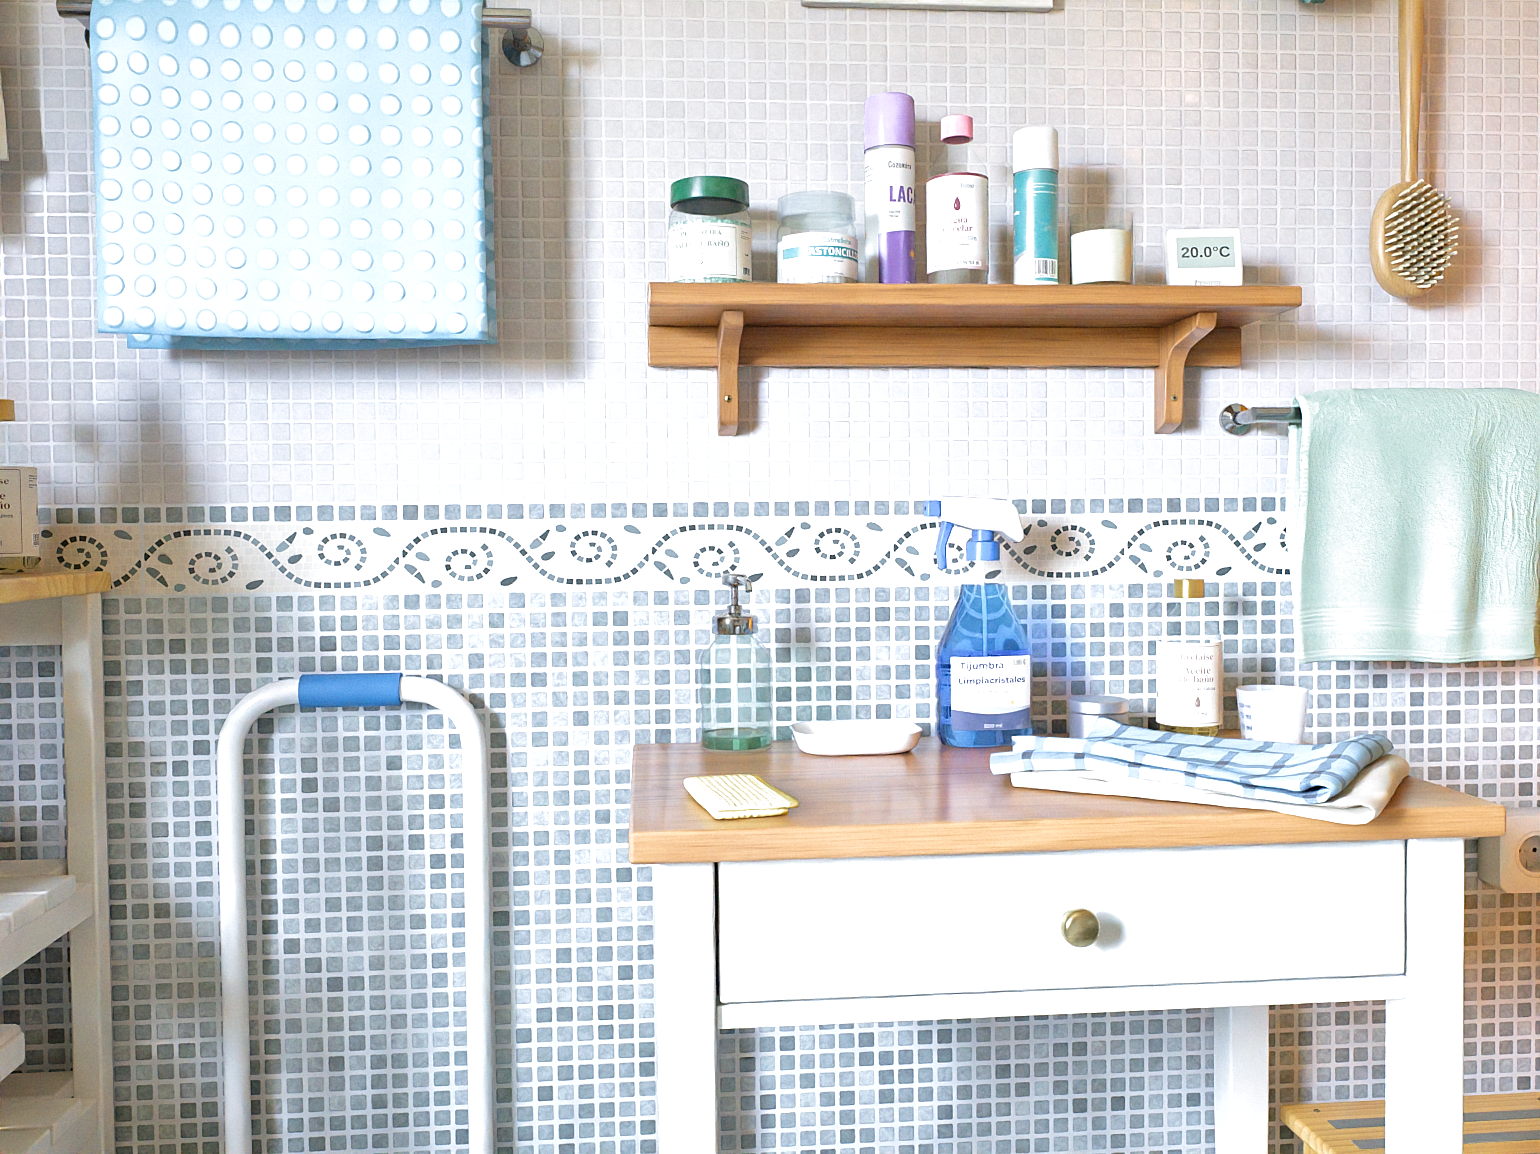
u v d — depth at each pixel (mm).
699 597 1361
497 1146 1359
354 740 1334
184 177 1194
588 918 1360
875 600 1377
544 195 1336
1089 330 1373
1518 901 1450
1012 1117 1406
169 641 1316
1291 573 1364
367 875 1339
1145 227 1392
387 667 1335
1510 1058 1454
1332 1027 1435
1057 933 998
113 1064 1322
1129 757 1067
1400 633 1341
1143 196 1391
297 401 1320
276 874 1331
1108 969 1002
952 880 990
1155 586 1404
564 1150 1365
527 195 1334
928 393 1376
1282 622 1417
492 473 1339
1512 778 1445
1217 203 1398
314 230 1205
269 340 1276
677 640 1360
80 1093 1281
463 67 1213
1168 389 1366
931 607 1383
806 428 1366
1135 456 1398
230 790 1289
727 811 981
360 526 1329
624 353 1347
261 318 1204
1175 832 977
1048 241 1279
